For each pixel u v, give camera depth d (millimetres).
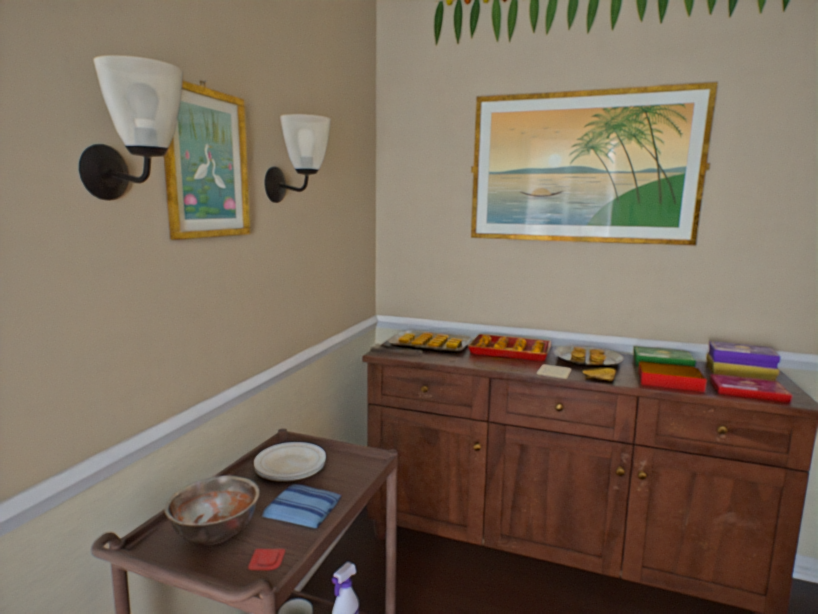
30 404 998
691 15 1947
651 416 1798
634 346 2131
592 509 1933
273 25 1621
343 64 2070
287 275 1801
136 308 1210
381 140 2422
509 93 2201
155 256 1250
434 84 2296
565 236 2210
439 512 2149
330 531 1193
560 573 2132
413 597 1988
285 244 1774
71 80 1026
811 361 1997
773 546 1748
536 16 2097
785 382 1873
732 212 2013
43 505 1027
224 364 1521
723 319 2088
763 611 1794
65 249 1038
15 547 997
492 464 2024
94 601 1172
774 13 1868
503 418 1976
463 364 2015
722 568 1819
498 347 2137
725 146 1983
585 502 1937
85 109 1056
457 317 2453
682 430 1780
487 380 1970
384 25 2323
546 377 1882
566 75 2117
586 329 2268
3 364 947
